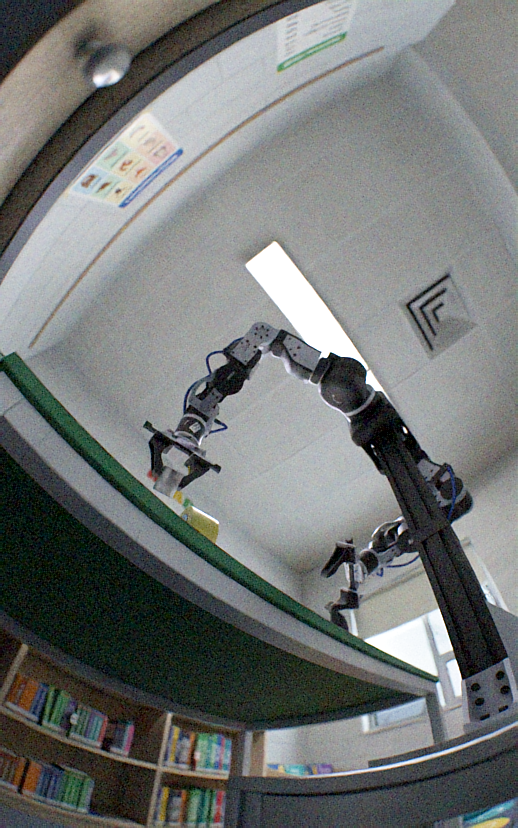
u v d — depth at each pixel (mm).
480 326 2288
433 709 573
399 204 1960
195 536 372
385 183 1906
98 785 619
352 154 1834
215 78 816
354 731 1628
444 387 2541
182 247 2192
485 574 2169
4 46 67
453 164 1762
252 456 2910
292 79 1105
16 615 576
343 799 92
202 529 445
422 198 1921
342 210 2025
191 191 1877
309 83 1218
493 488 2654
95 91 145
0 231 190
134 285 2319
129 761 713
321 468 2934
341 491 3042
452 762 79
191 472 592
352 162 1861
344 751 1495
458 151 1651
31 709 637
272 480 3015
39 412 295
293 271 2193
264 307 2360
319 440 2804
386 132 1725
